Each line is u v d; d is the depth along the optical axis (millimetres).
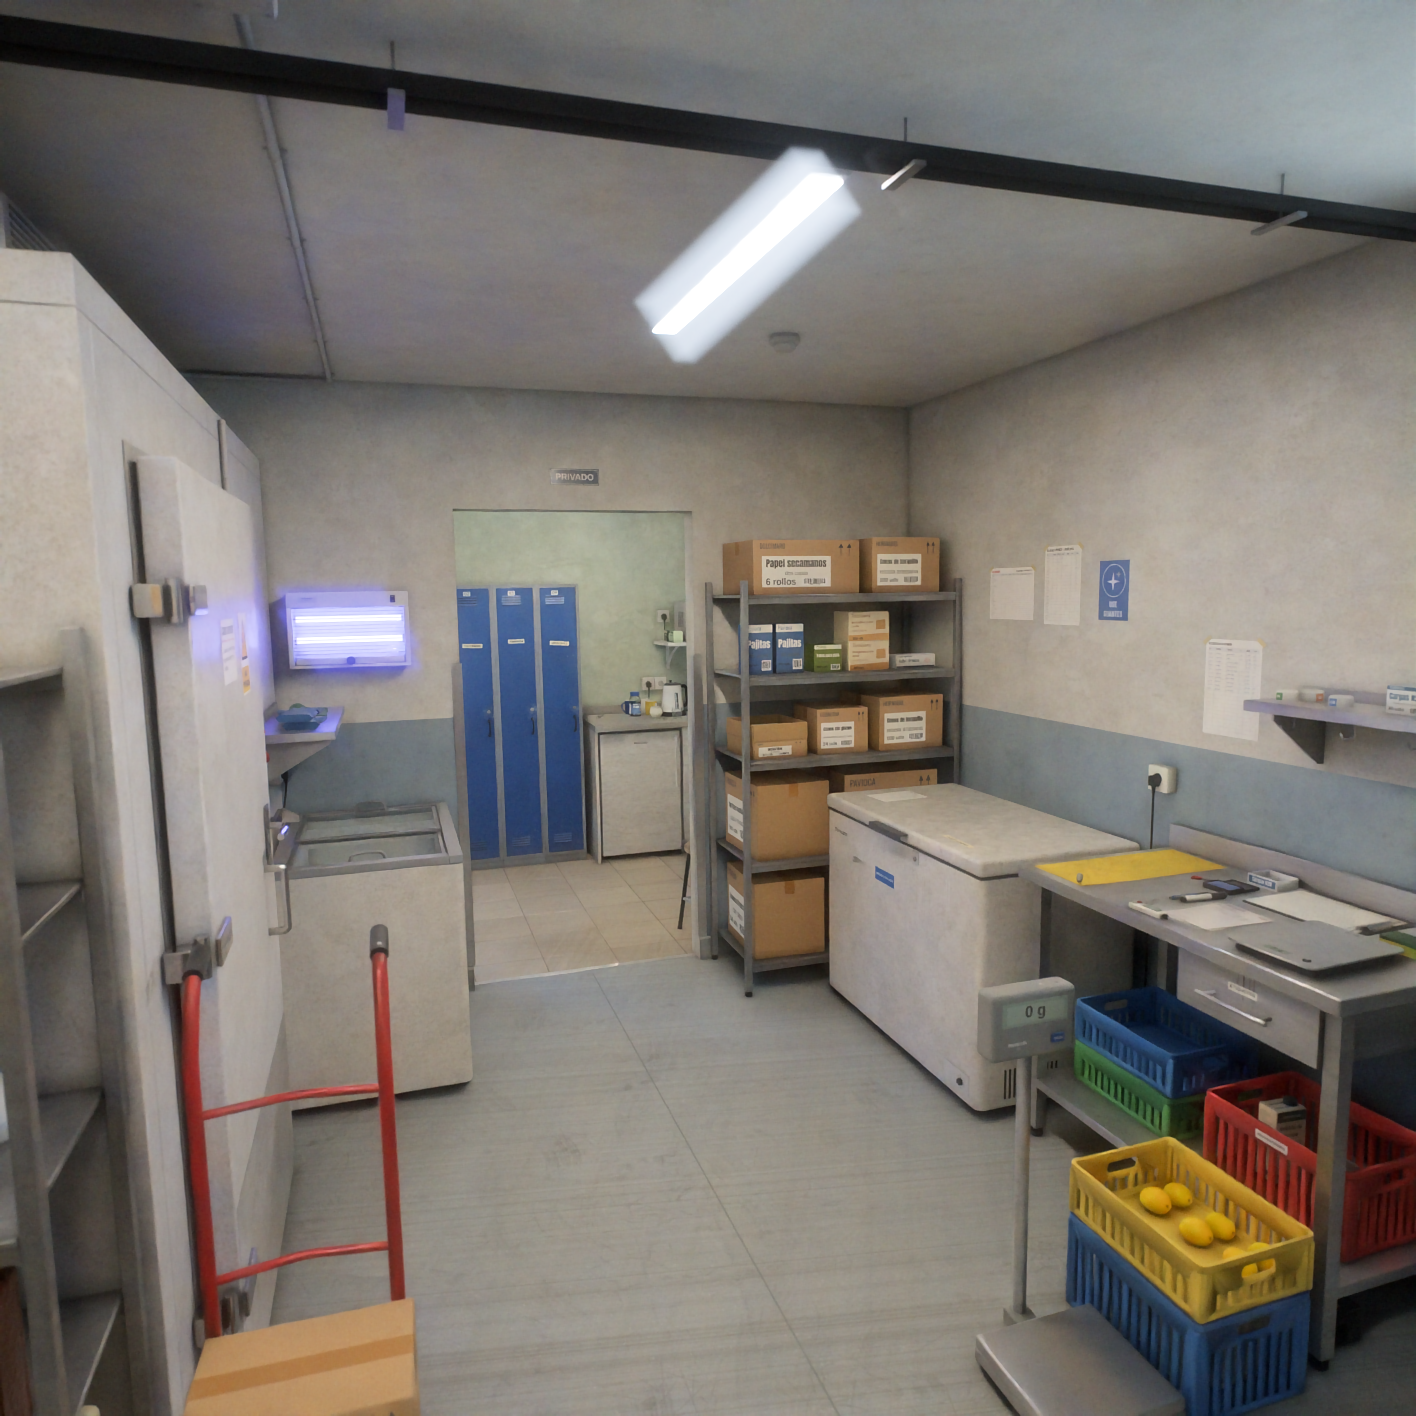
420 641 4160
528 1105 3391
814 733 4352
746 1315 2393
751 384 4157
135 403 1905
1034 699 3943
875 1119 3266
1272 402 2829
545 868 6308
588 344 3443
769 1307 2418
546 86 1685
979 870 3128
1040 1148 3082
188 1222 1965
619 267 2631
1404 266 2450
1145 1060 2810
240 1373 1535
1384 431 2521
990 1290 2465
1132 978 3366
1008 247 2524
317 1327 1629
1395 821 2547
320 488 3976
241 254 2485
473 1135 3208
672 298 2780
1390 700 2392
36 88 1665
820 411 4607
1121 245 2523
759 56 1601
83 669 1573
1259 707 2678
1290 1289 2089
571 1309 2422
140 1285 1703
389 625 4103
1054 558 3780
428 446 4086
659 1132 3208
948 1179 2929
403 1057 3395
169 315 3010
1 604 1559
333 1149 3140
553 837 6414
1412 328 2439
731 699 4624
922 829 3545
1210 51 1608
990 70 1656
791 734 4269
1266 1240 2208
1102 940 3302
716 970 4568
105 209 2185
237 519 2578
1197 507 3108
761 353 3614
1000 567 4113
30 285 1526
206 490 2133
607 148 1924
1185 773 3212
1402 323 2462
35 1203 1268
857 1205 2812
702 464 4458
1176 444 3176
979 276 2757
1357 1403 2109
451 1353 2288
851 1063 3653
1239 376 2932
